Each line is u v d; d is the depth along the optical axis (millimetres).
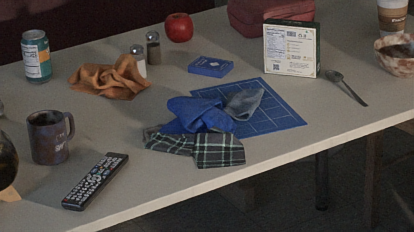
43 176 2223
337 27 2840
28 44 2568
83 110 2483
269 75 2599
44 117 2285
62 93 2569
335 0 3012
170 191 2144
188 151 2265
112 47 2799
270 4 2808
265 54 2586
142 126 2397
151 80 2608
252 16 2768
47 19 3259
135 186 2168
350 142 3807
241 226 3365
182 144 2291
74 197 2103
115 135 2366
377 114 2390
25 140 2367
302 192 3525
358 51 2697
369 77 2560
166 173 2208
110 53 2765
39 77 2606
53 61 2739
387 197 3471
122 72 2594
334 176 3605
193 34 2848
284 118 2391
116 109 2479
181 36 2785
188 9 3497
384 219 3358
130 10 3393
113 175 2189
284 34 2543
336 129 2338
